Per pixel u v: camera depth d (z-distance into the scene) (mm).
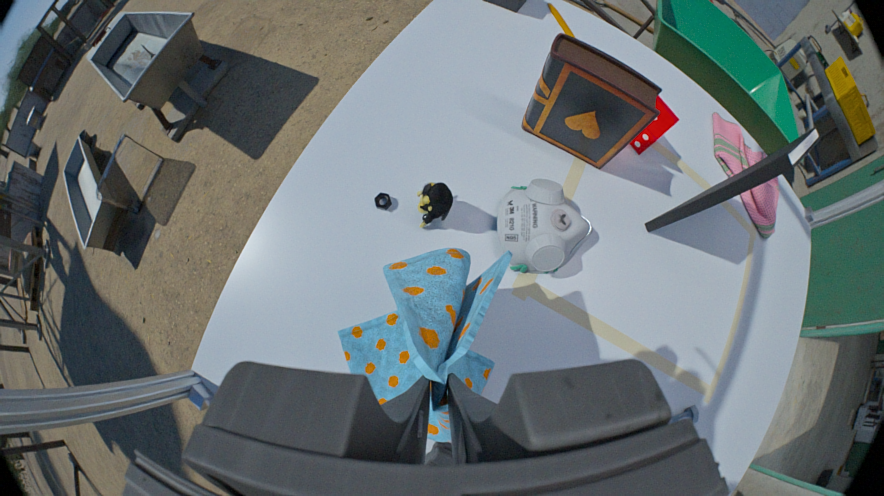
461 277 220
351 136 397
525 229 321
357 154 391
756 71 727
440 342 155
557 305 347
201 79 1296
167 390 262
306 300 358
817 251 855
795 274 328
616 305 344
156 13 855
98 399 145
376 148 392
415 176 382
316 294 359
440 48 422
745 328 322
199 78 1300
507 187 376
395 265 235
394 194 379
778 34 1312
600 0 1386
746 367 308
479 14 438
